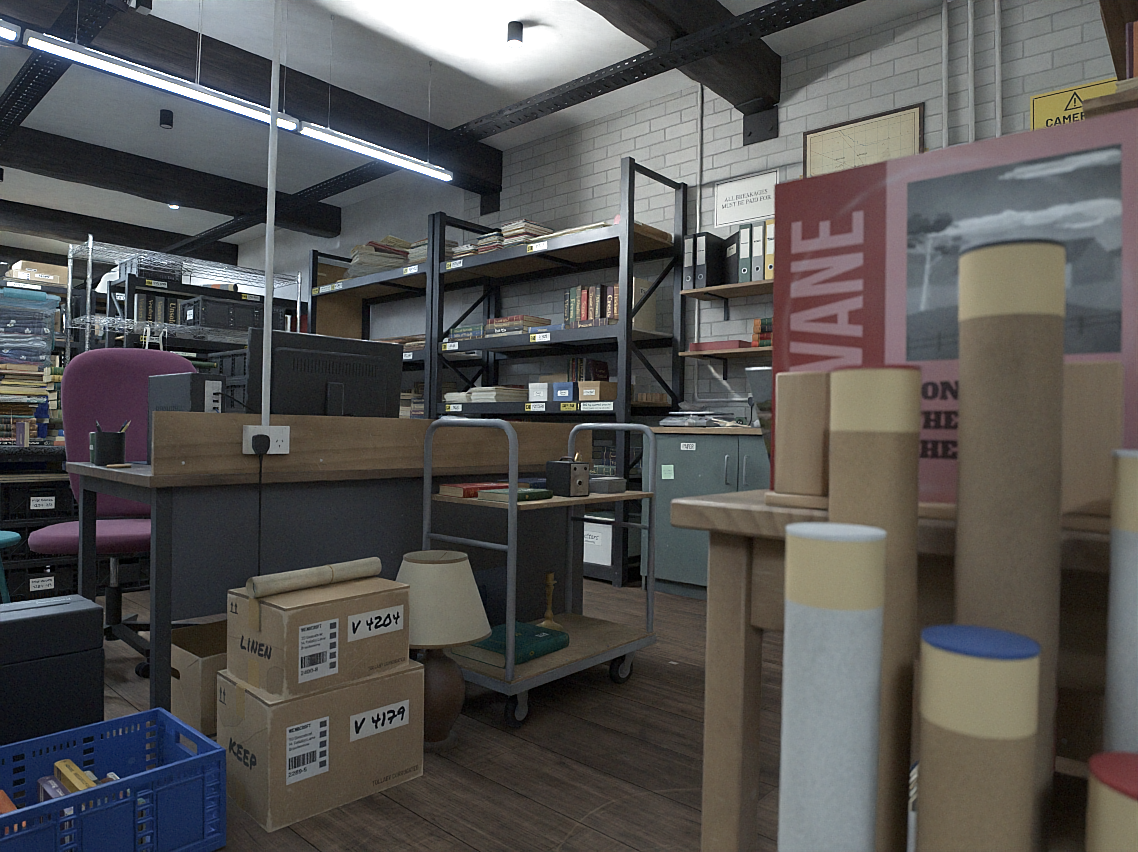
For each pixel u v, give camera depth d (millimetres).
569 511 2826
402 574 1960
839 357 705
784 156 4172
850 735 486
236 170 6233
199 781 1433
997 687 424
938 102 3623
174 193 6100
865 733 489
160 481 1801
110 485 2074
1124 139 556
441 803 1689
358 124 4781
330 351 2348
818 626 492
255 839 1513
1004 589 486
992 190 618
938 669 445
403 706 1784
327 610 1643
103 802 1304
